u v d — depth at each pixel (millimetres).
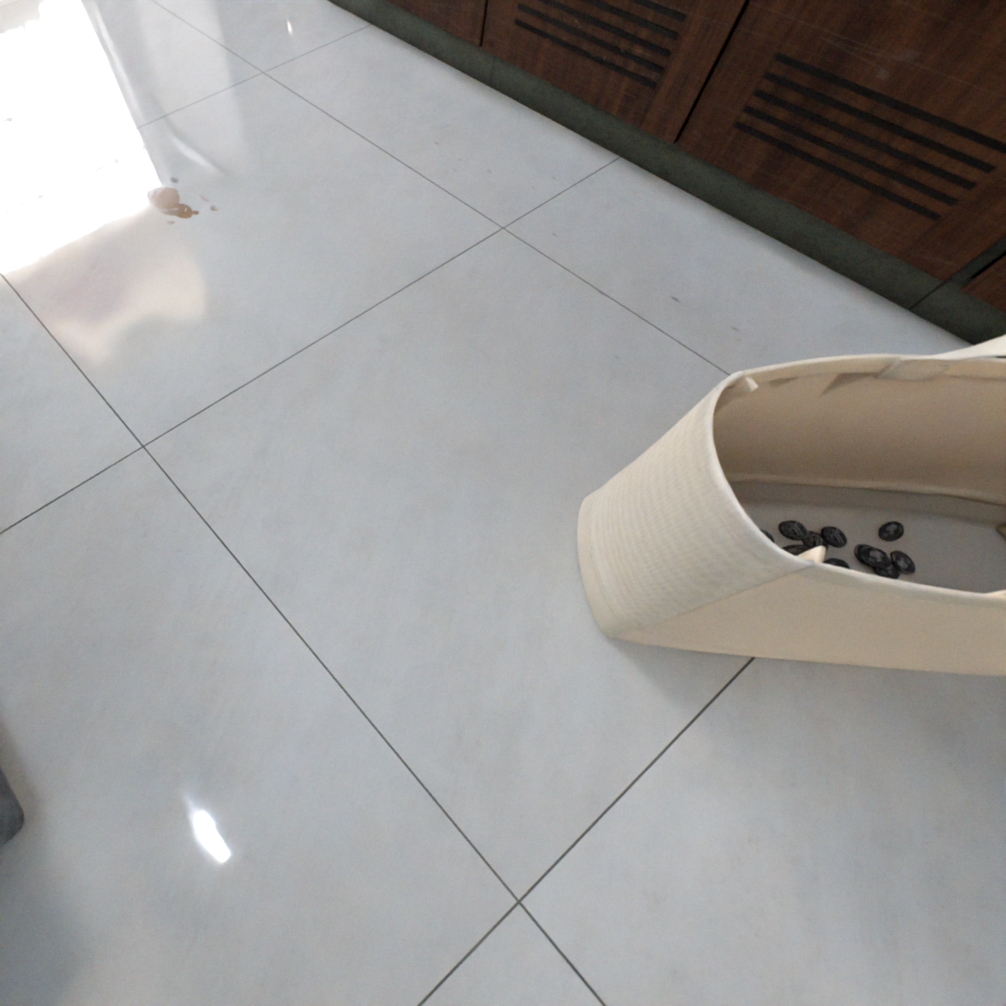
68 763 546
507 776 528
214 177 954
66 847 514
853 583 316
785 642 457
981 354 332
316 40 1147
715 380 727
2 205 940
